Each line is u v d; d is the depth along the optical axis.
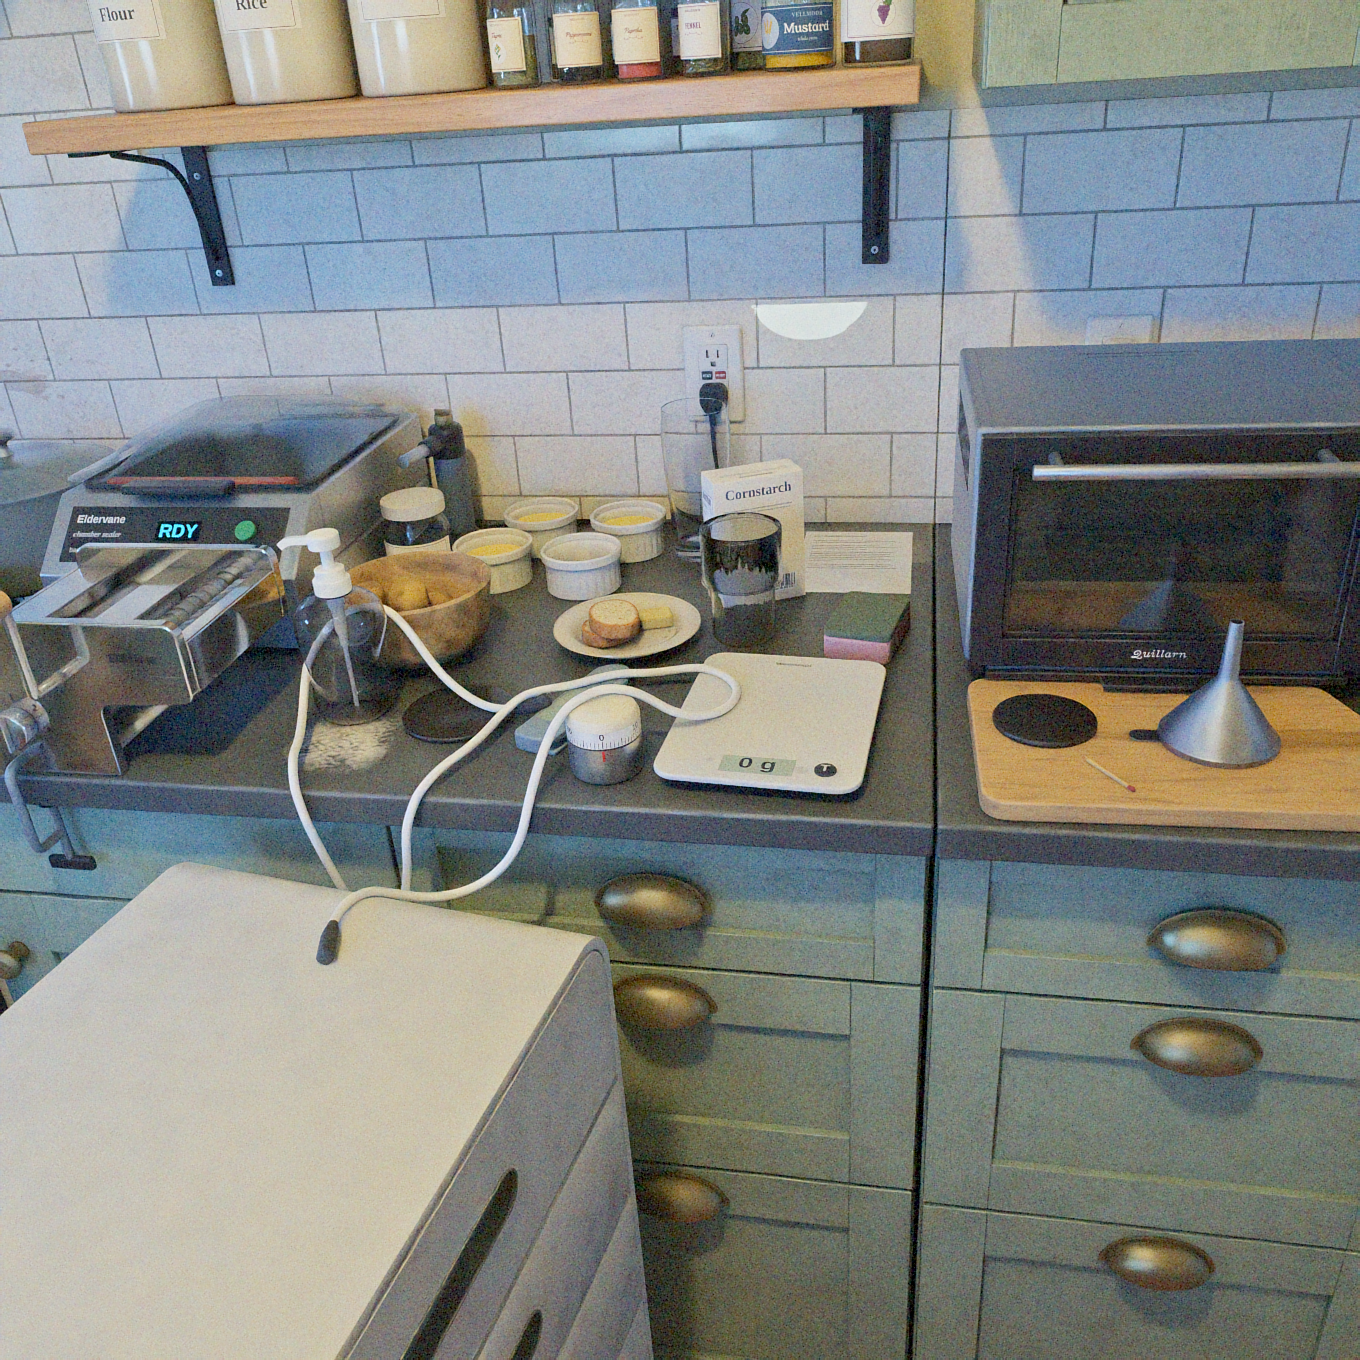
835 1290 1.259
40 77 1.416
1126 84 1.227
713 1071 1.143
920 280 1.342
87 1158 0.735
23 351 1.587
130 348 1.557
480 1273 0.766
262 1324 0.631
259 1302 0.643
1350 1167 1.056
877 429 1.428
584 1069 0.905
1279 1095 1.034
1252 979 0.974
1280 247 1.262
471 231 1.407
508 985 0.848
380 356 1.500
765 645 1.206
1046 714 1.003
